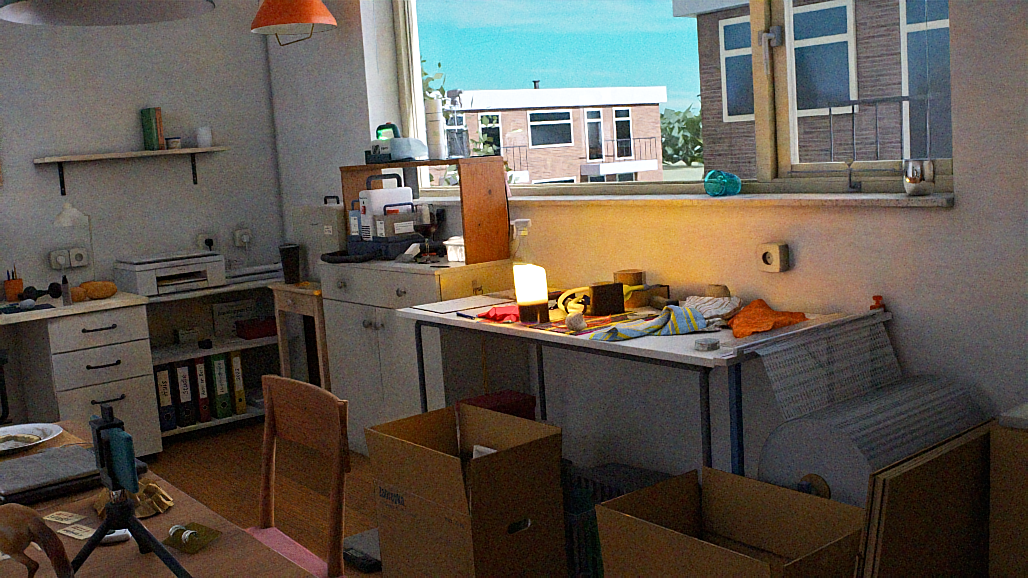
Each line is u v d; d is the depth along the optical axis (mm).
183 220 5141
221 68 5215
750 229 3003
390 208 4202
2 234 4608
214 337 5139
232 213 5303
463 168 3691
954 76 2440
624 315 2980
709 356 2365
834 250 2782
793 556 2189
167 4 1739
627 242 3420
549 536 2792
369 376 4132
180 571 1236
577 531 2939
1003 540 1963
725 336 2586
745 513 2291
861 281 2728
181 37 5073
